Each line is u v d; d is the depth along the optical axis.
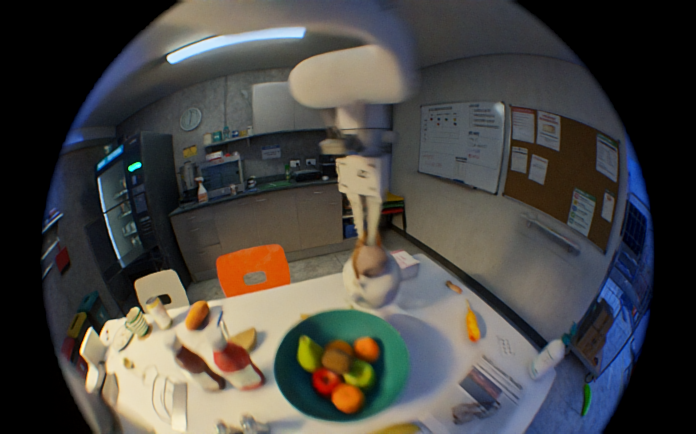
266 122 1.571
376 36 0.064
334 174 2.056
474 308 0.592
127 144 0.627
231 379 0.319
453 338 0.495
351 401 0.296
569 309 0.730
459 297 0.648
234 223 1.733
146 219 1.083
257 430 0.246
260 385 0.370
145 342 0.383
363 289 0.424
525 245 1.137
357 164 0.272
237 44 0.690
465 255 1.827
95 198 0.693
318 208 2.031
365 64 0.116
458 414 0.292
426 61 1.210
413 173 2.298
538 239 1.004
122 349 0.304
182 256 1.695
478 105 1.089
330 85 0.142
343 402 0.296
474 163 1.417
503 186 1.204
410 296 0.668
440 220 2.078
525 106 0.673
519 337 0.443
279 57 1.170
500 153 1.119
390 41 0.069
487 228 1.497
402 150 2.354
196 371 0.274
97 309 0.589
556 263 0.860
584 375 0.467
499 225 1.361
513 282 1.299
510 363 0.374
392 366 0.384
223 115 1.501
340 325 0.478
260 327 0.541
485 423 0.249
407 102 1.911
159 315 0.428
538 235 0.998
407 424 0.285
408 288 0.707
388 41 0.069
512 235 1.249
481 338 0.477
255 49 0.881
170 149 1.303
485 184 1.381
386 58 0.086
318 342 0.461
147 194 0.995
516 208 1.152
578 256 0.649
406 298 0.660
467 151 1.439
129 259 0.762
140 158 0.797
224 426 0.216
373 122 0.221
